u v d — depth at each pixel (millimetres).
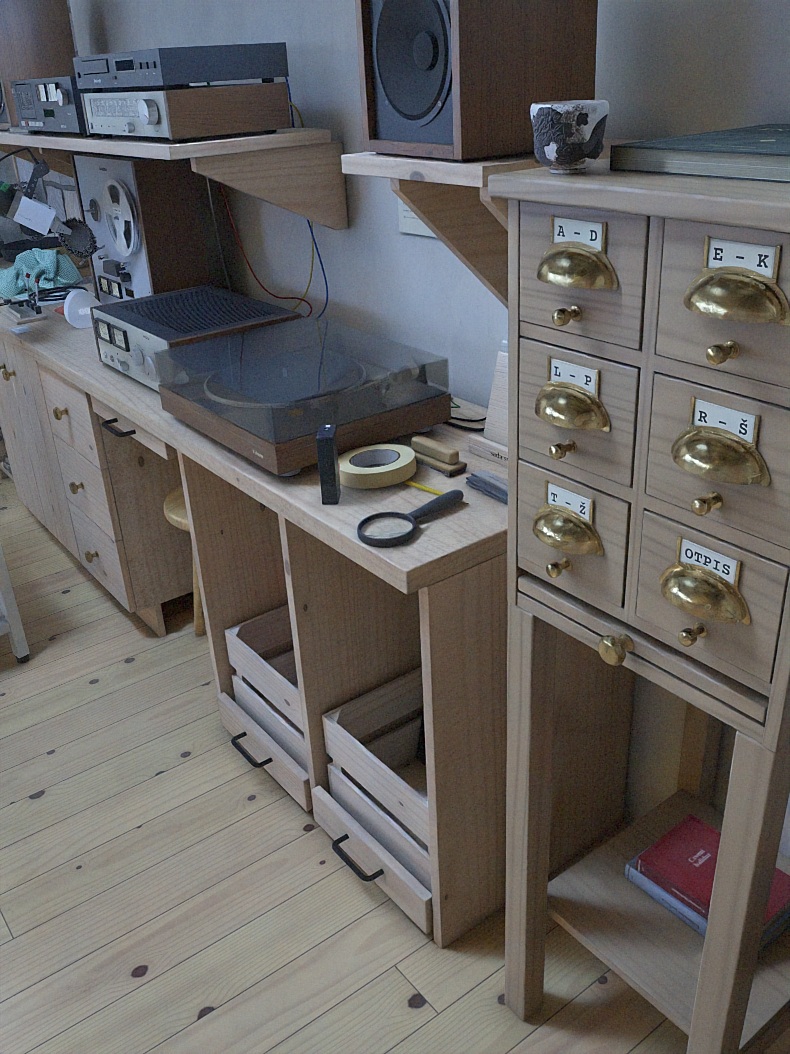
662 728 1674
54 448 2548
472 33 1085
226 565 2008
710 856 1390
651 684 1663
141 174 2119
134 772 2038
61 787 2004
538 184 888
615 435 929
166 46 2372
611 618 1035
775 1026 1222
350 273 2023
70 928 1668
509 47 1119
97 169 2294
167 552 2445
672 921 1351
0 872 1794
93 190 2357
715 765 1574
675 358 842
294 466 1504
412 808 1572
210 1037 1466
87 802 1959
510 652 1185
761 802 920
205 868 1783
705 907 1311
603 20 1320
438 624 1312
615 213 845
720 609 864
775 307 737
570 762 1644
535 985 1446
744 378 792
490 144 1152
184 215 2213
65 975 1579
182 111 1672
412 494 1452
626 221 838
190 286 2282
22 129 2308
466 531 1331
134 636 2529
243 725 2019
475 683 1406
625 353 889
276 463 1482
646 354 869
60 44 2514
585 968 1546
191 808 1930
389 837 1682
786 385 760
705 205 752
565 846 1731
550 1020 1465
